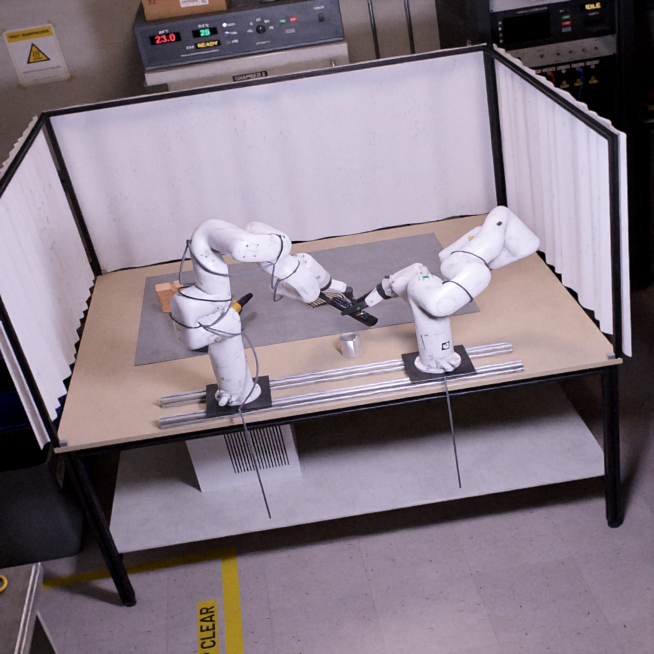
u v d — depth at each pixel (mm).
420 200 3909
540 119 3168
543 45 3985
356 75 3626
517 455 3238
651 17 4734
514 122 3541
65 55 4506
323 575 3157
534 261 3484
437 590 3027
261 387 2871
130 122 3637
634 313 4446
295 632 2947
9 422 3711
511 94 3490
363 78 3638
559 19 3928
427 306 2640
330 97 3655
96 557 3391
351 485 3211
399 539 3265
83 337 3414
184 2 3774
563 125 2959
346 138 3742
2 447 3418
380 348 3058
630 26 3936
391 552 3212
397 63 3580
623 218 2598
